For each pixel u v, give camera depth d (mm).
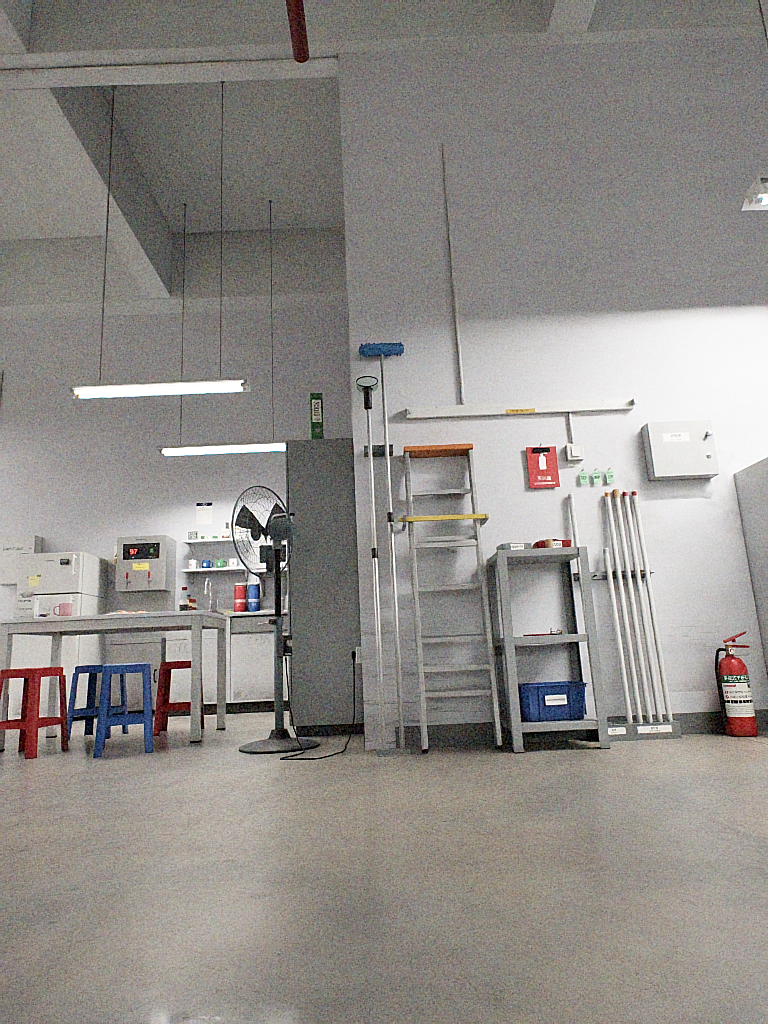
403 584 3350
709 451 3409
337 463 4125
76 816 2053
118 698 5753
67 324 6935
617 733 3075
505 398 3566
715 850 1446
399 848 1567
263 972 983
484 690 3043
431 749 3084
